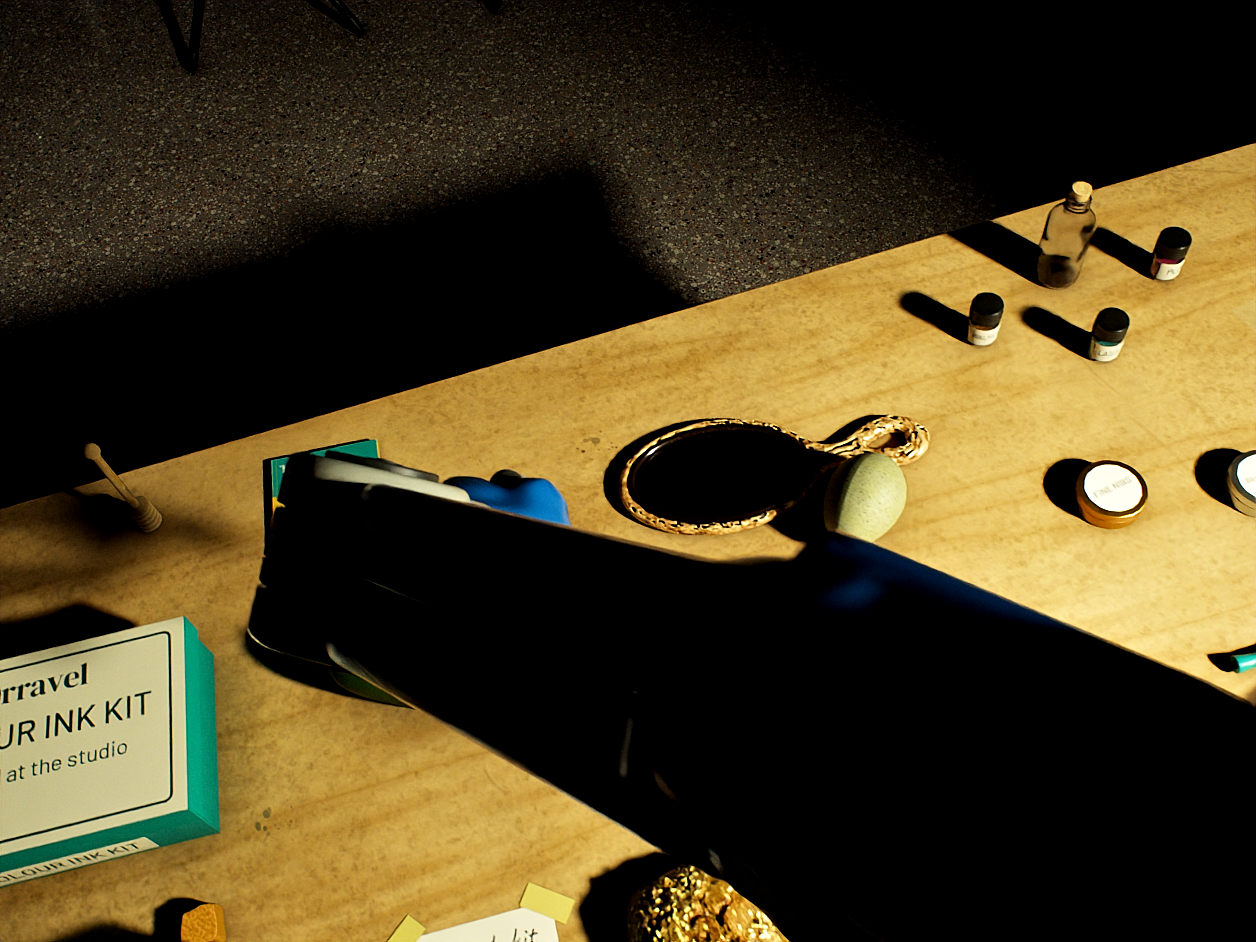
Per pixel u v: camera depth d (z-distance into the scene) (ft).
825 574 0.759
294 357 7.131
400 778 2.738
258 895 2.622
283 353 7.155
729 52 8.276
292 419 6.883
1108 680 0.652
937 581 0.736
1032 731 0.646
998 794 0.629
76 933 2.611
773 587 0.766
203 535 3.137
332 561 1.331
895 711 0.681
